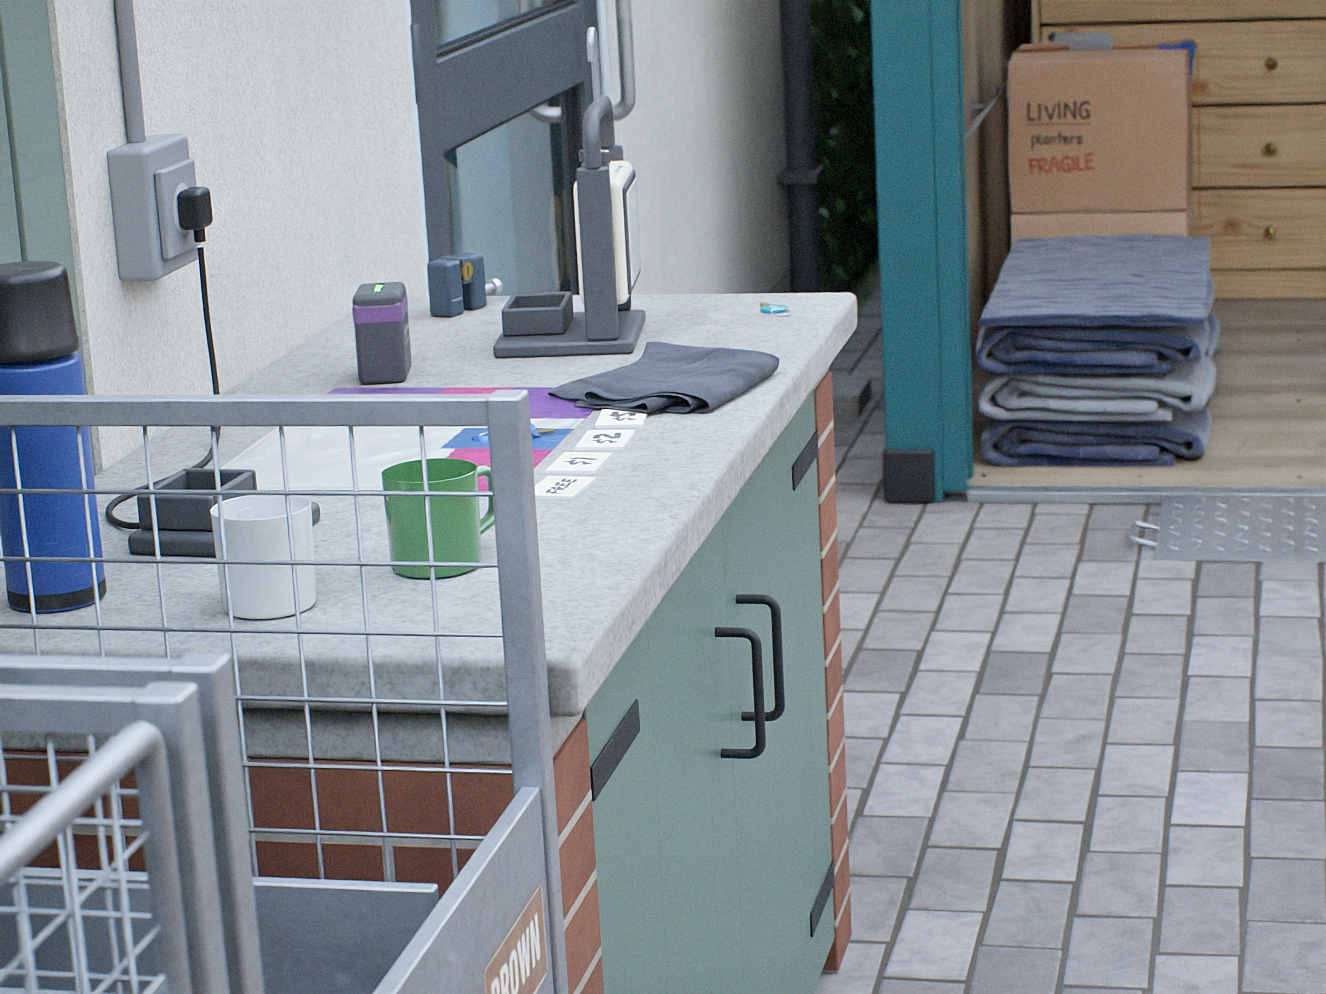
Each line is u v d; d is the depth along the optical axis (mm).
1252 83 6814
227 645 2053
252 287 2974
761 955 2852
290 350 3089
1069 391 5452
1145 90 6170
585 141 2907
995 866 3627
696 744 2532
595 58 2966
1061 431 5476
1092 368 5413
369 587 2179
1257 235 6909
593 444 2577
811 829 3146
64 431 2125
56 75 2508
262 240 3002
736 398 2741
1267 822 3717
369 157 3349
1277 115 6822
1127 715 4151
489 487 2255
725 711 2660
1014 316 5404
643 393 2708
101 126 2591
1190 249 6017
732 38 5516
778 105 6014
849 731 4142
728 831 2679
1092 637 4510
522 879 1921
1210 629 4520
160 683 1337
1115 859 3621
